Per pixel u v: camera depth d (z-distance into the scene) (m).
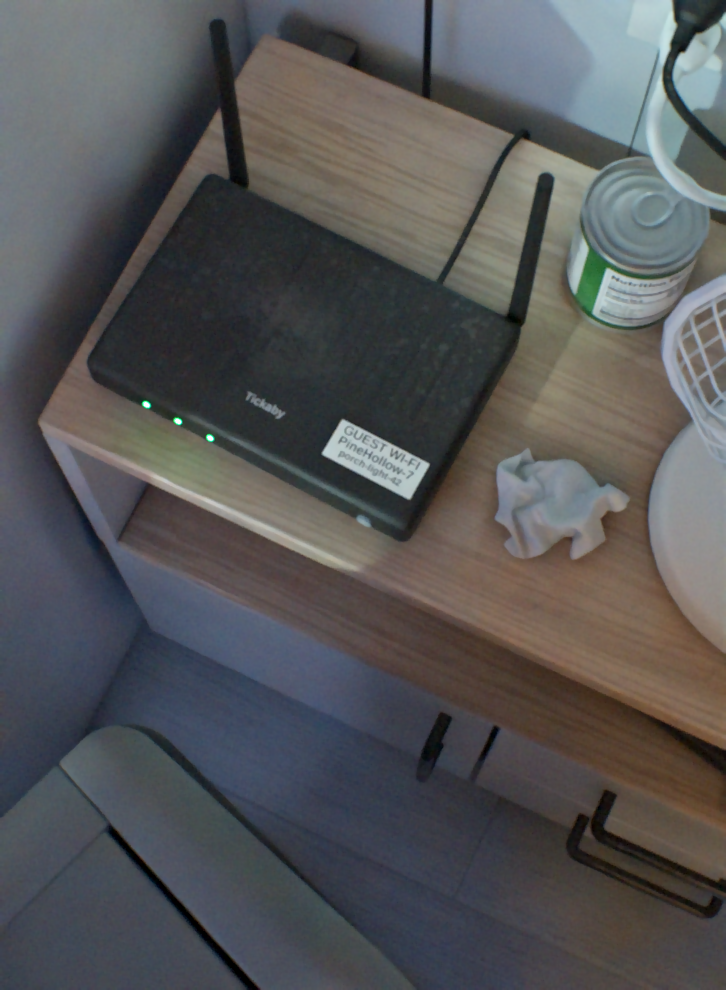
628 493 0.904
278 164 0.966
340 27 1.010
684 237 0.864
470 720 1.127
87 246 0.963
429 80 0.963
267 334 0.898
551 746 1.083
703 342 0.932
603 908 1.438
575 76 0.943
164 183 1.043
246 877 0.676
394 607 1.111
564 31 0.907
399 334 0.898
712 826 1.086
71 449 0.946
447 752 1.287
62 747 1.428
